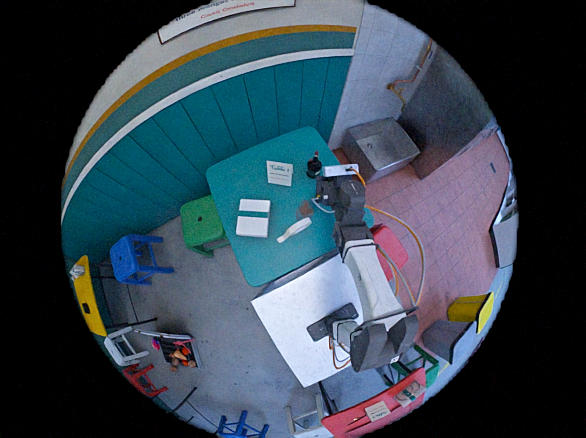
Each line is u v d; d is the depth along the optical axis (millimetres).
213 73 556
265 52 556
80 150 372
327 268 649
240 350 1190
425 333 1137
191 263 1375
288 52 590
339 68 749
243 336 1225
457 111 807
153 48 286
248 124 926
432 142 1232
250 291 1323
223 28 373
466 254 1356
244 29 413
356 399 1022
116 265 921
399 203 1506
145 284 1224
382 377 1081
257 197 754
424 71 843
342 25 478
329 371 538
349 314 593
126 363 804
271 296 623
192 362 1058
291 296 623
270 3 303
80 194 554
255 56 559
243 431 814
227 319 1260
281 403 1037
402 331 209
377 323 218
